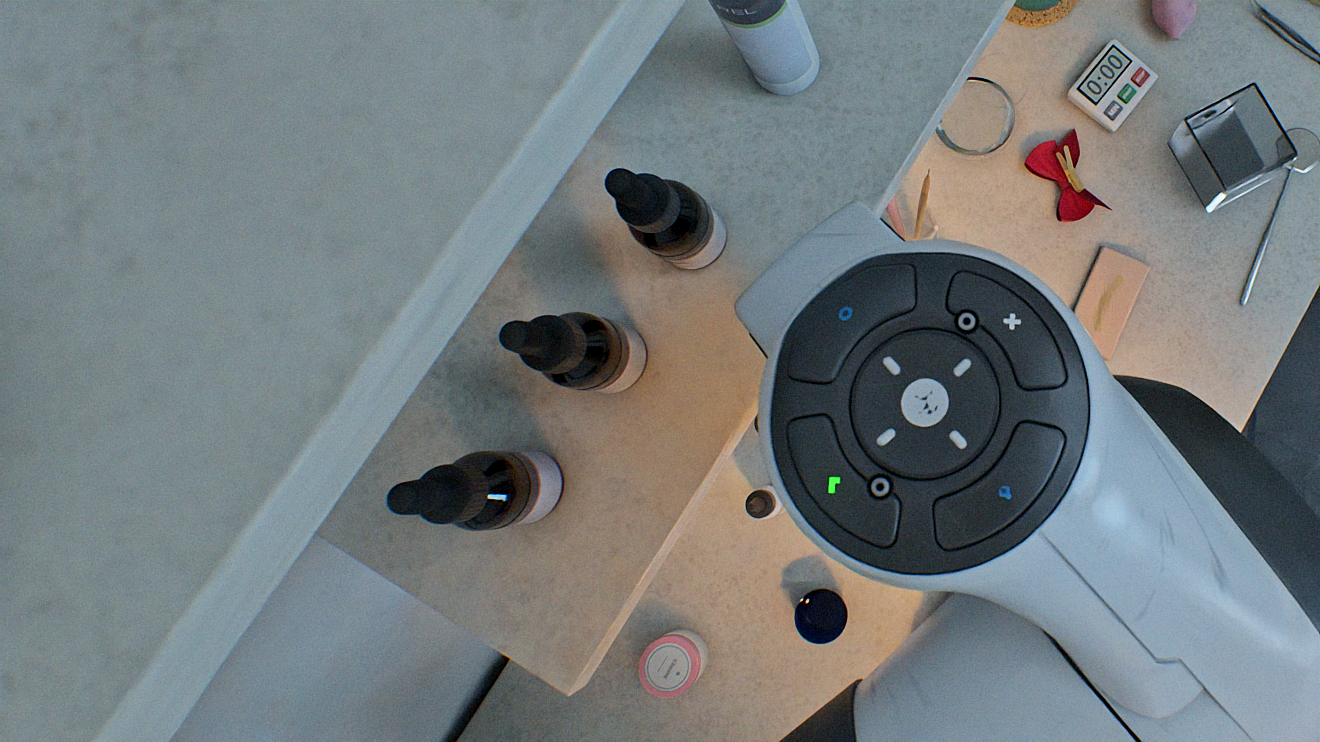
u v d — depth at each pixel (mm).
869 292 213
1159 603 215
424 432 465
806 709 859
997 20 513
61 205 178
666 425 468
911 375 205
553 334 392
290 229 178
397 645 665
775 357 216
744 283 481
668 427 468
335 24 185
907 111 498
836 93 499
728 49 502
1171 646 217
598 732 852
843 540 199
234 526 169
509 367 471
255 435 172
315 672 581
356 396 176
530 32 186
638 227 408
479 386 469
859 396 204
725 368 473
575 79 186
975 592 205
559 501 461
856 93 499
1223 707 221
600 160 490
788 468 204
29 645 165
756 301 358
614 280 479
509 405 468
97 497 169
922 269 214
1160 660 217
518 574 454
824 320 213
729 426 468
